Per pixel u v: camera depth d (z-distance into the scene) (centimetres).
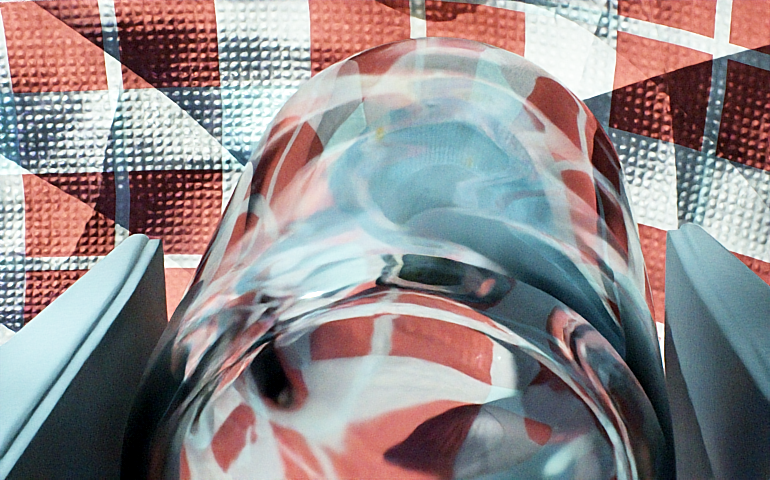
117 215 22.5
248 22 21.4
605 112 21.4
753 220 21.6
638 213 21.8
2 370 11.7
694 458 13.4
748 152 21.3
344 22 21.3
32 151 22.3
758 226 21.7
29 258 22.9
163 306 14.8
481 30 21.2
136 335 13.5
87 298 13.1
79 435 11.8
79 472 11.8
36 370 11.7
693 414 13.4
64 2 21.5
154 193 22.4
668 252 14.6
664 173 21.6
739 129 21.2
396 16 21.2
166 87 21.8
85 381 12.0
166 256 22.7
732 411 12.0
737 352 11.8
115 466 12.8
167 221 22.5
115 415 12.9
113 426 12.8
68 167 22.4
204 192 22.3
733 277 13.1
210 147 22.1
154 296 14.4
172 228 22.5
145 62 21.7
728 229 21.7
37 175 22.4
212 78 21.7
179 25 21.5
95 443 12.3
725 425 12.2
